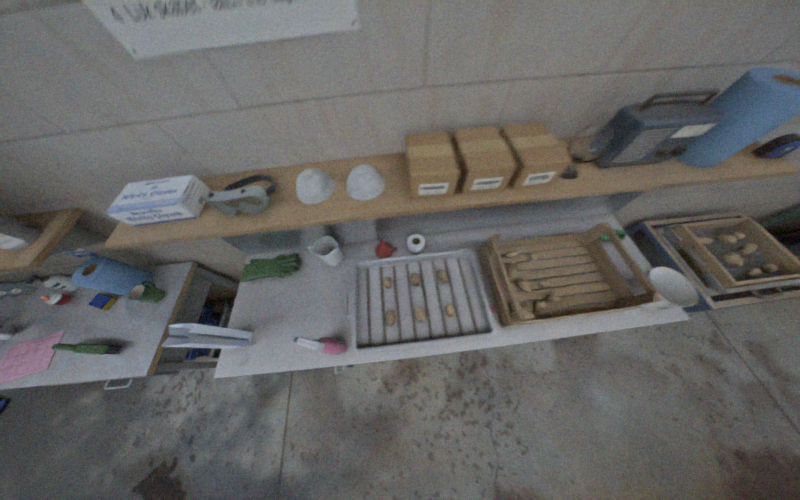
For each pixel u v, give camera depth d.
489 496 1.234
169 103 0.473
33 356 0.895
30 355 0.898
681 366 1.505
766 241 1.054
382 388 1.539
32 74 0.395
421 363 1.609
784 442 1.268
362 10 0.379
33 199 0.658
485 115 0.588
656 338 1.607
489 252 1.038
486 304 0.872
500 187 0.554
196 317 1.140
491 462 1.309
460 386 1.523
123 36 0.367
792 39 0.477
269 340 0.895
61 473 1.355
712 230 1.290
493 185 0.544
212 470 1.343
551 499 1.212
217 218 0.570
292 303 0.972
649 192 1.018
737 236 1.081
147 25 0.359
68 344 0.858
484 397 1.482
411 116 0.571
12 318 0.993
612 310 0.809
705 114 0.476
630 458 1.280
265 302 0.979
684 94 0.462
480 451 1.339
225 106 0.494
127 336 0.927
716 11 0.421
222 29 0.377
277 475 1.321
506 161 0.499
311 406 1.501
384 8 0.380
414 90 0.513
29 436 1.463
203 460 1.370
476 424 1.409
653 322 0.857
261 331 0.915
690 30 0.448
